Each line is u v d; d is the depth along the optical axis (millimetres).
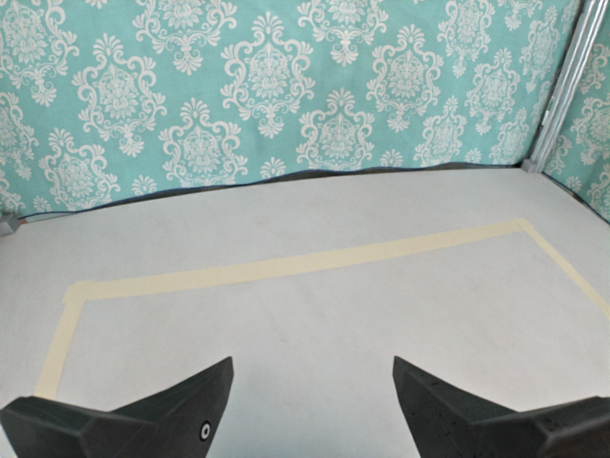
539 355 211
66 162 324
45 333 213
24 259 290
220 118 360
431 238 347
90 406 169
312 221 368
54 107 274
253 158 412
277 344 233
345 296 276
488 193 449
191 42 286
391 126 443
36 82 245
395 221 373
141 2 241
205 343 230
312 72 362
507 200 434
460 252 327
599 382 178
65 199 360
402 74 384
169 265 300
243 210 385
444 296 274
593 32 326
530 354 213
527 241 347
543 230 369
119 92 304
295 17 303
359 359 223
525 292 274
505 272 299
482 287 282
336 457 161
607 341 210
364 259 316
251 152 404
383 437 171
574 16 344
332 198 412
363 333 243
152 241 331
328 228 358
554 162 515
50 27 218
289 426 179
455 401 68
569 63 383
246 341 234
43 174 327
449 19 322
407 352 227
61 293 254
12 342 197
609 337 213
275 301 270
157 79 309
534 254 325
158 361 211
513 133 501
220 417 93
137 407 63
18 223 344
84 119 305
